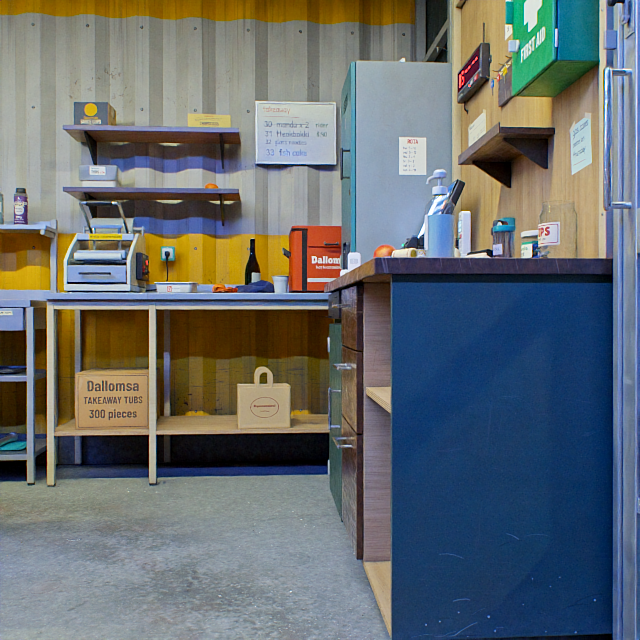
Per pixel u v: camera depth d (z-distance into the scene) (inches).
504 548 59.17
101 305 124.49
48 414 123.88
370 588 77.97
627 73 55.54
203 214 145.11
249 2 145.42
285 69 146.92
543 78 67.53
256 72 145.76
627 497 56.23
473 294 58.86
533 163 79.39
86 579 80.69
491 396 59.02
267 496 117.62
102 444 143.82
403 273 57.68
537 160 75.22
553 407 59.40
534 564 59.36
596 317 59.62
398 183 110.64
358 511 75.83
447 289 58.71
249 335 145.79
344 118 119.72
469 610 58.99
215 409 146.72
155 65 144.80
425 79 110.85
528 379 59.23
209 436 145.33
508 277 59.06
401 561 58.56
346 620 69.80
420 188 110.89
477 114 100.62
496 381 59.04
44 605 73.46
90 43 143.21
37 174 142.58
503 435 59.11
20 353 143.40
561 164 71.81
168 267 145.96
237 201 145.92
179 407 145.97
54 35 143.97
